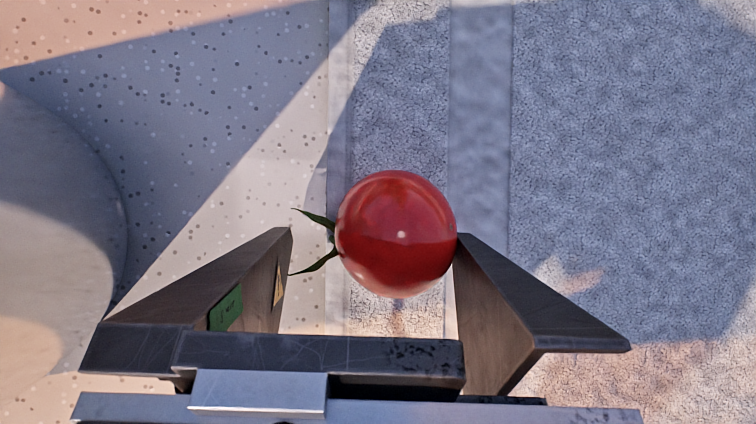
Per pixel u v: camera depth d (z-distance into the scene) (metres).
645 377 0.227
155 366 0.082
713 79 0.231
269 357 0.079
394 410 0.079
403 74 0.202
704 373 0.234
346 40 0.197
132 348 0.084
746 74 0.234
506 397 0.099
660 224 0.227
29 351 0.116
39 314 0.115
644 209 0.225
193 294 0.103
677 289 0.230
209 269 0.122
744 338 0.237
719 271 0.234
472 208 0.209
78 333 0.154
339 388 0.085
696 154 0.230
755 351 0.239
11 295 0.099
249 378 0.077
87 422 0.076
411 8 0.202
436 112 0.205
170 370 0.082
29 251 0.106
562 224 0.217
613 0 0.220
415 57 0.203
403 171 0.167
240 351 0.079
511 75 0.211
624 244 0.224
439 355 0.080
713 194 0.232
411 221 0.151
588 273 0.221
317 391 0.076
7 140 0.108
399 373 0.078
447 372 0.078
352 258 0.159
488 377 0.119
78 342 0.165
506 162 0.212
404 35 0.202
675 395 0.231
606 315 0.223
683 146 0.228
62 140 0.146
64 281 0.126
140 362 0.083
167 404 0.079
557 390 0.219
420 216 0.152
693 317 0.232
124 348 0.084
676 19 0.226
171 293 0.104
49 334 0.125
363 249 0.154
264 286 0.141
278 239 0.159
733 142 0.234
